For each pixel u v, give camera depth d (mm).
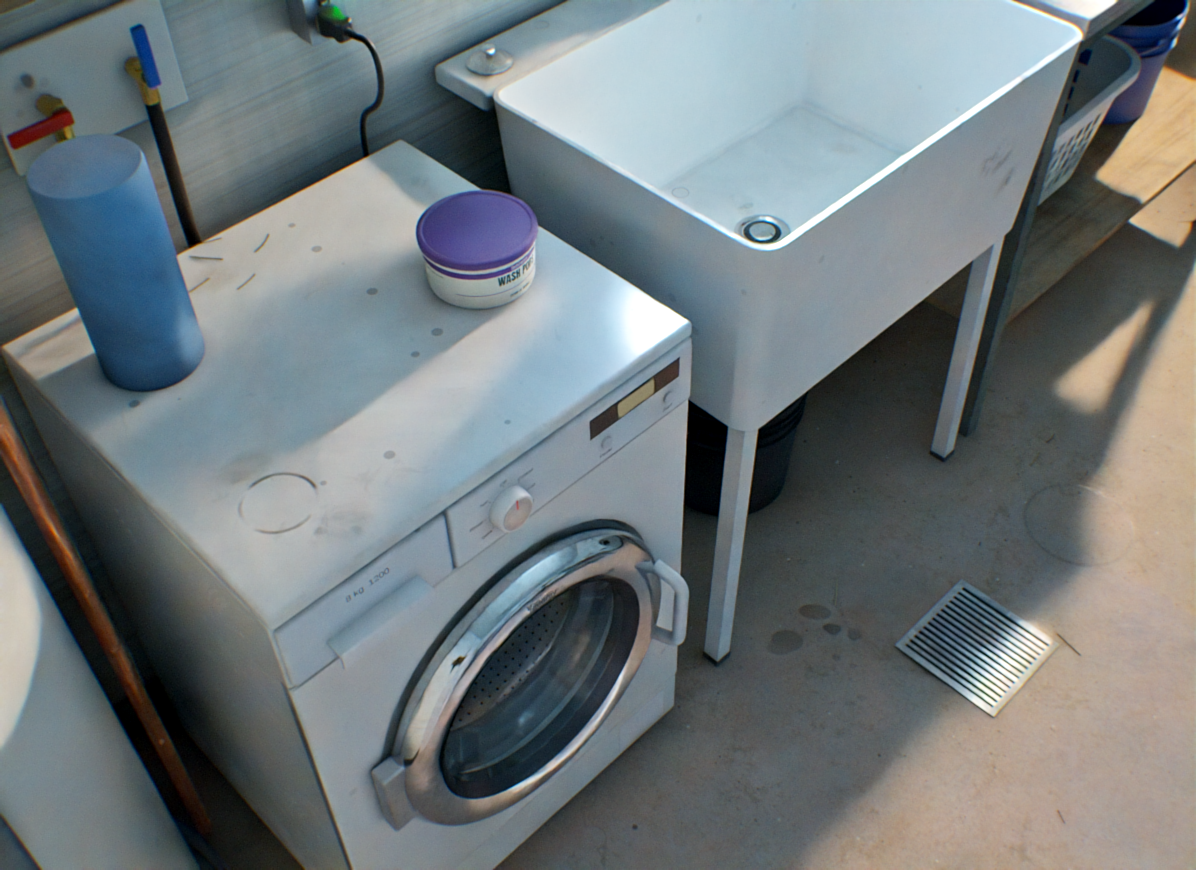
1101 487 2443
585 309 1519
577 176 1699
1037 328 2755
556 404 1410
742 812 1996
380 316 1516
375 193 1685
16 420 1622
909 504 2421
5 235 1481
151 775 2055
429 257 1480
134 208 1285
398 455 1361
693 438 2240
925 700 2128
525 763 1739
